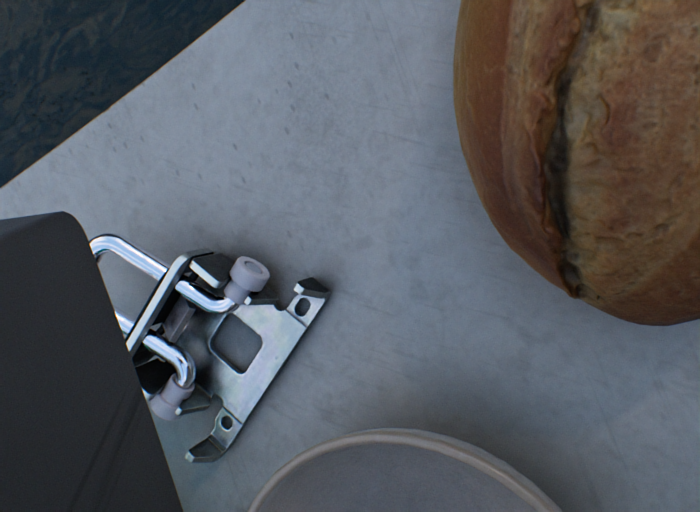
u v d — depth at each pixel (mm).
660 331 243
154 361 308
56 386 65
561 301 253
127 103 309
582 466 258
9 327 59
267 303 282
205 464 318
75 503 66
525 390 262
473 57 189
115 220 319
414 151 265
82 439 69
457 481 260
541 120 176
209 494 319
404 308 275
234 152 293
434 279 269
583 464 258
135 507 79
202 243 304
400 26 261
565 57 171
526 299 257
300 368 295
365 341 282
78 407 69
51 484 63
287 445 302
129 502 78
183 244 308
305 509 263
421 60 260
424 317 272
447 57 256
